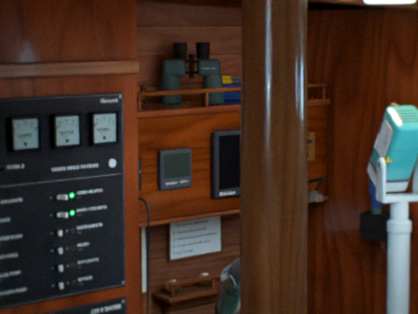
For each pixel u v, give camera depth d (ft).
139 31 10.533
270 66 4.661
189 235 11.137
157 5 10.638
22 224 7.586
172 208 9.938
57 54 7.649
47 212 7.705
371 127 10.640
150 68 10.654
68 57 7.708
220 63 10.463
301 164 4.763
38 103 7.577
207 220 11.271
